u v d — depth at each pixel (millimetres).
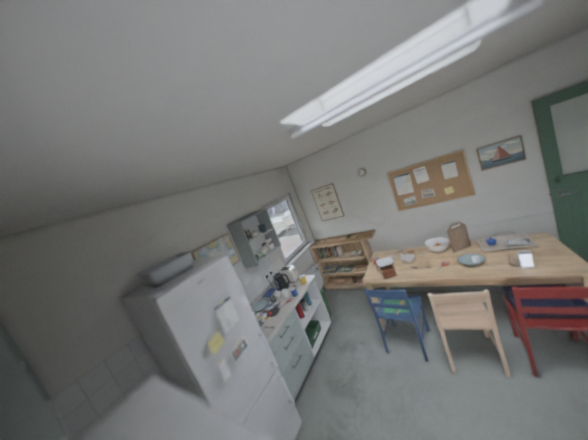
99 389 1479
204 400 1435
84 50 364
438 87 2074
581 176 2160
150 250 1920
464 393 1795
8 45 313
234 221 2760
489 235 2803
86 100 479
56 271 1444
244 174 2946
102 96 485
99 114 542
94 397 1452
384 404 1936
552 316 1664
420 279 2240
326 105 1800
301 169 3899
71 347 1421
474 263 2150
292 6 442
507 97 2333
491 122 2457
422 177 2963
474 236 2890
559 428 1425
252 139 1333
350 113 1726
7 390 880
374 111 2017
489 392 1740
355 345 2660
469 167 2685
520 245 2159
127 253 1780
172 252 2066
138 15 342
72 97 455
